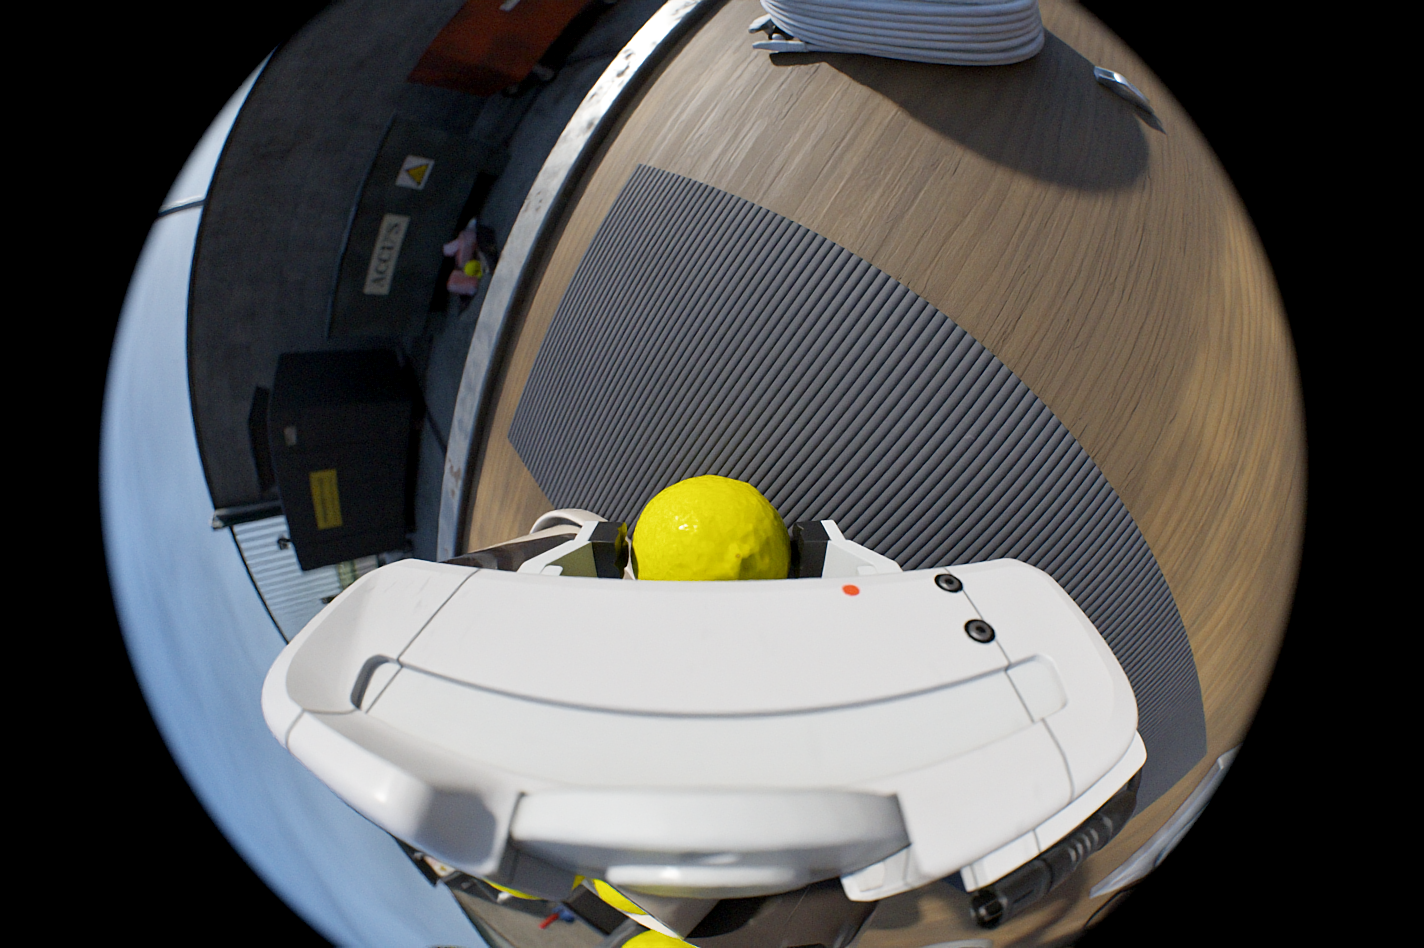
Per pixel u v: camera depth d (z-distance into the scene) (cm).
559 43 94.3
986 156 8.7
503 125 119.3
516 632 6.7
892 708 5.1
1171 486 6.5
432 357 163.7
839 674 5.8
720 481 13.0
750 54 12.7
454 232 122.4
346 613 5.8
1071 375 9.2
